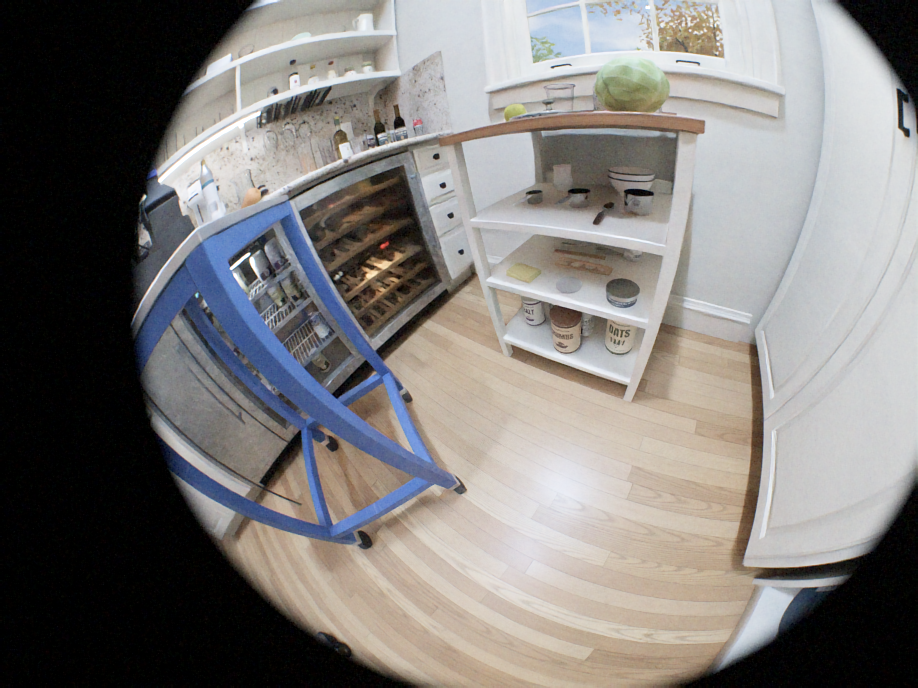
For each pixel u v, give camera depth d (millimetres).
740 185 593
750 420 622
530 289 699
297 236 380
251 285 570
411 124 1030
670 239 408
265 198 365
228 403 276
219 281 84
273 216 248
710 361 869
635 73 275
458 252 1300
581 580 337
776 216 569
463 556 398
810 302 427
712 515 411
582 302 634
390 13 517
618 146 734
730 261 764
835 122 207
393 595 224
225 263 97
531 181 989
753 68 324
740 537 313
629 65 269
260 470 327
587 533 458
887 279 131
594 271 736
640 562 356
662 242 432
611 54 550
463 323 1207
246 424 334
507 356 1019
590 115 329
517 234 1214
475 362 1003
